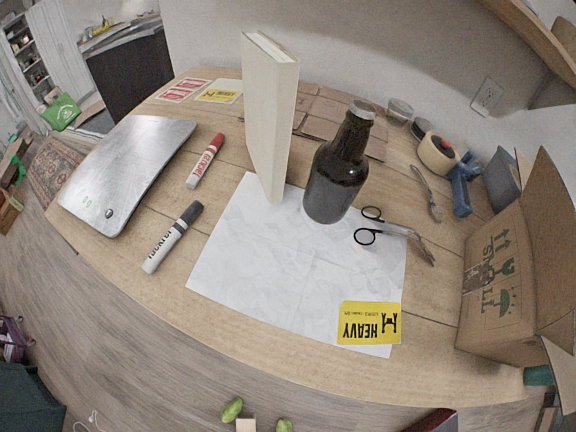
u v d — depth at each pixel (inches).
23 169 52.47
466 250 11.53
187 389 30.02
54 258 38.79
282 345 9.28
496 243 8.38
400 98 18.68
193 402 28.91
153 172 12.52
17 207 42.86
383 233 11.32
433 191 14.21
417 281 10.82
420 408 27.24
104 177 12.37
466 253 11.41
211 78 20.92
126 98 37.17
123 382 28.63
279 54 6.24
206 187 13.27
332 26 14.99
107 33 62.43
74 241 11.03
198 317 9.70
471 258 10.61
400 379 8.24
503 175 12.26
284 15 15.46
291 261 11.24
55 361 26.66
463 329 8.65
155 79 34.47
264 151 10.23
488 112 12.93
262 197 13.02
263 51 6.09
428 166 15.06
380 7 11.06
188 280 10.52
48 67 44.85
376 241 11.94
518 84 7.81
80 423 20.74
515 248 6.54
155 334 34.29
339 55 17.69
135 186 11.98
